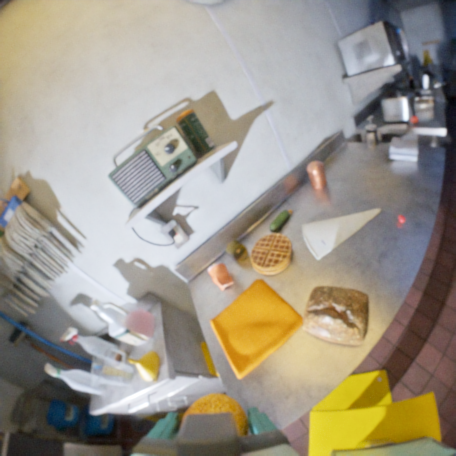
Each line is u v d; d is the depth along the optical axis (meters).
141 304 0.679
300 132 0.782
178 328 0.666
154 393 0.413
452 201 0.713
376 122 0.882
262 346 0.346
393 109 0.686
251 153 0.701
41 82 0.238
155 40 0.364
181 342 0.595
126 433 0.610
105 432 0.505
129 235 0.582
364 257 0.378
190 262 0.715
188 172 0.432
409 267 0.270
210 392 0.623
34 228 0.319
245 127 0.645
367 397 0.401
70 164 0.398
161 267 0.692
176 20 0.353
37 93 0.246
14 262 0.292
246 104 0.608
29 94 0.229
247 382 0.292
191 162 0.465
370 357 0.561
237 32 0.458
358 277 0.351
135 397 0.348
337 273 0.399
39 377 0.462
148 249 0.638
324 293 0.323
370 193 0.523
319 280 0.418
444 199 0.786
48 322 0.474
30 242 0.322
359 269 0.365
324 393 0.198
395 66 0.446
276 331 0.361
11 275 0.291
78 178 0.428
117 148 0.463
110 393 0.366
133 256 0.616
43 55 0.196
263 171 0.761
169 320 0.658
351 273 0.372
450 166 0.866
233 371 0.331
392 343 0.534
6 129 0.220
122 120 0.437
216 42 0.450
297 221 0.659
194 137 0.493
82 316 0.567
